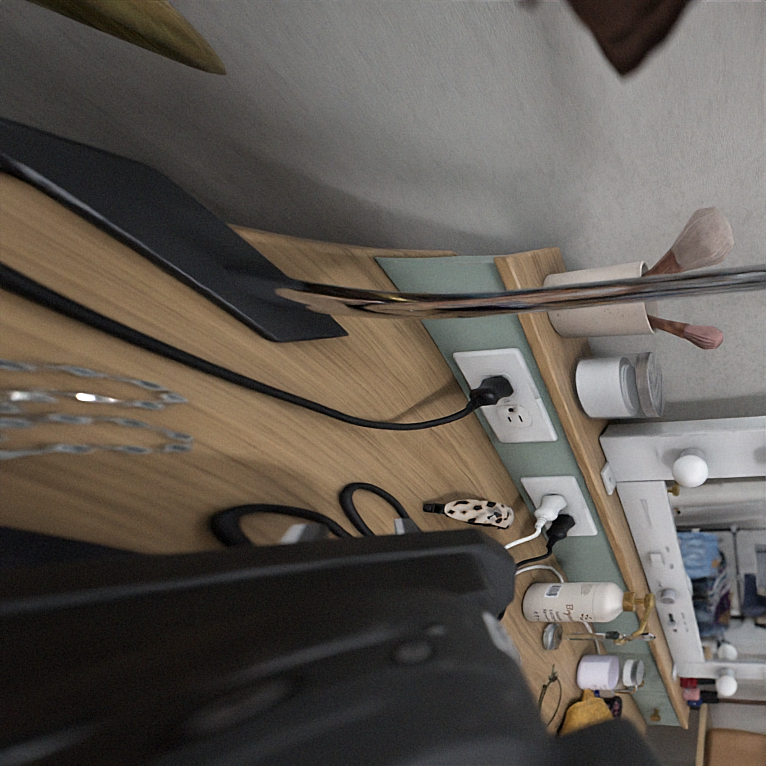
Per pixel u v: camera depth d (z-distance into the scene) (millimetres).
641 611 682
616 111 393
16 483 234
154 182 278
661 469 530
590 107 394
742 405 565
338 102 428
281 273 298
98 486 243
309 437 292
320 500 294
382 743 83
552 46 386
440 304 268
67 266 255
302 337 294
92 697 101
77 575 155
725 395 557
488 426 455
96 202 263
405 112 420
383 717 87
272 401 281
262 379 280
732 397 558
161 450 252
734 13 369
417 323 379
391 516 339
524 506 533
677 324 397
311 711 89
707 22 371
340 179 454
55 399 241
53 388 242
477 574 172
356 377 322
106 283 259
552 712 587
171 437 253
